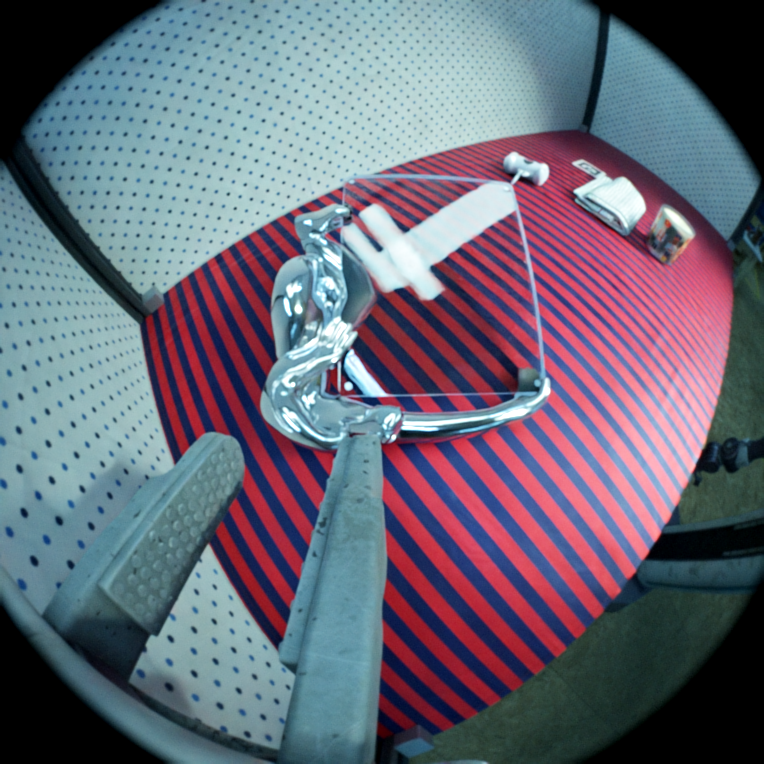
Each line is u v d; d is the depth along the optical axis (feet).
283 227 1.443
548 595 0.673
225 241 1.398
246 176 1.182
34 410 0.380
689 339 0.967
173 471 0.228
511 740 1.525
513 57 1.134
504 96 1.471
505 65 1.196
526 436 0.897
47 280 0.557
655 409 0.865
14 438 0.282
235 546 0.824
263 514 0.866
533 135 1.928
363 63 0.939
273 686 0.500
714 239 1.341
